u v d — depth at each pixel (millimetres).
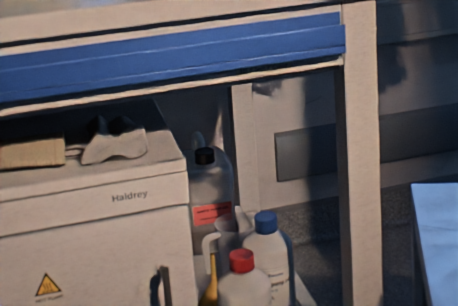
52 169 1245
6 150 1247
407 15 2122
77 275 1252
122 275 1271
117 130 1339
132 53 1130
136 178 1242
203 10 1146
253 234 1559
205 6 1145
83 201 1228
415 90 2241
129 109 1469
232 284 1416
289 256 1551
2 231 1206
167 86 1179
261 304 1416
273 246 1535
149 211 1263
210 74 1191
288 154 2159
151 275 1284
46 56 1121
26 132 1395
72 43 1129
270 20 1193
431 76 2244
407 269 2094
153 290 1291
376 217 1319
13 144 1264
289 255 1551
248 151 2054
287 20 1200
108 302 1276
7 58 1108
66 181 1214
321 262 2150
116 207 1243
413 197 1416
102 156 1257
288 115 2160
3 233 1207
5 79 1093
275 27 1198
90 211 1234
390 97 2226
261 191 2190
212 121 2108
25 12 1098
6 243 1212
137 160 1257
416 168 2298
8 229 1208
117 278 1270
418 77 2234
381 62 2195
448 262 1216
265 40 1176
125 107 1480
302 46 1193
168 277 1244
